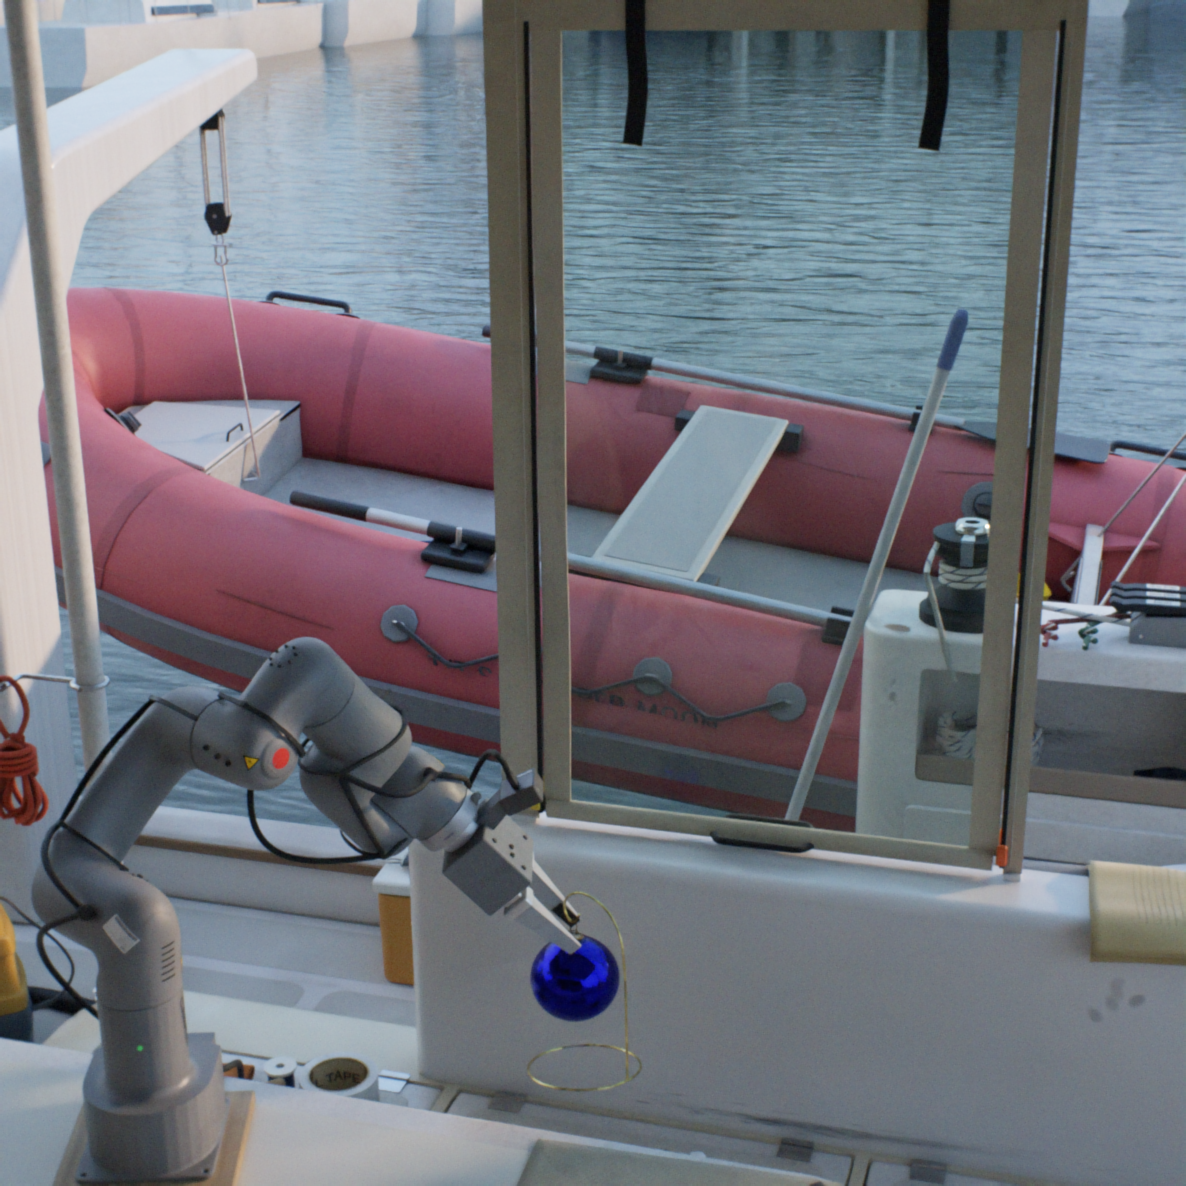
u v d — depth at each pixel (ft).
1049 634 9.389
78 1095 6.201
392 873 11.228
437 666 12.080
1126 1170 7.013
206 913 12.250
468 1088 7.752
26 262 11.311
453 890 7.476
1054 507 14.599
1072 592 14.515
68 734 12.238
